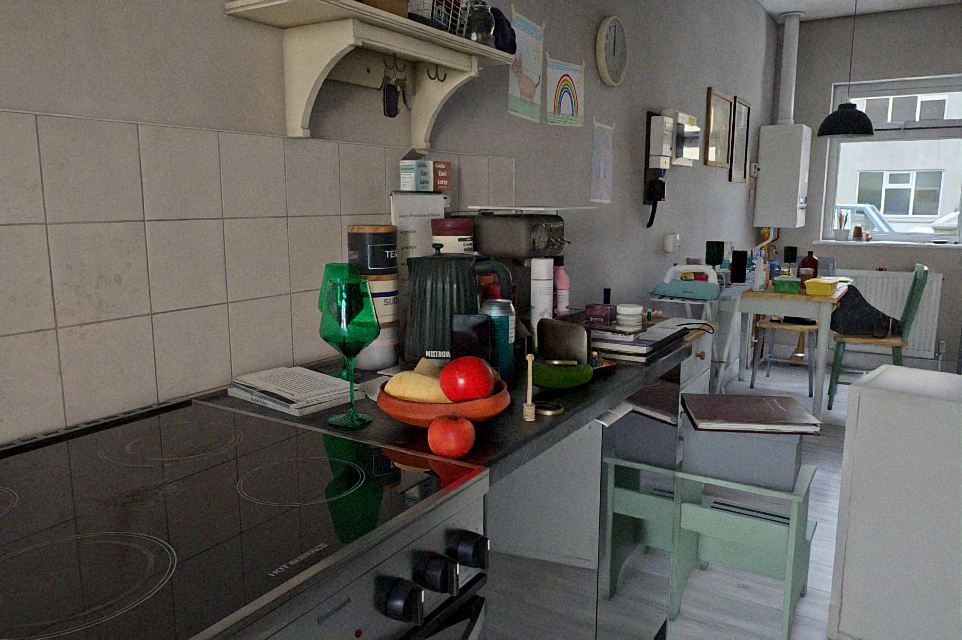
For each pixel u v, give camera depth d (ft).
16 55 3.265
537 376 4.299
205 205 4.157
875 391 6.322
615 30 8.900
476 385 3.412
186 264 4.086
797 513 6.367
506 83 6.944
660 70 10.665
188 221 4.071
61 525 2.496
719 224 14.492
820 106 17.423
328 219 5.019
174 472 2.977
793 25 16.596
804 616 7.222
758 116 16.692
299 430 3.516
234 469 3.011
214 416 3.737
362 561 2.357
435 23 4.792
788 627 6.560
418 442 3.493
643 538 5.527
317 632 2.221
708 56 12.747
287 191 4.677
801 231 18.037
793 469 6.359
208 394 4.281
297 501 2.696
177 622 1.929
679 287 9.874
